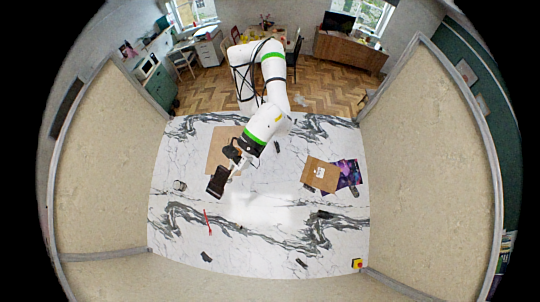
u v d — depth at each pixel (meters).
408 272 0.467
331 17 1.459
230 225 0.943
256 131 0.472
